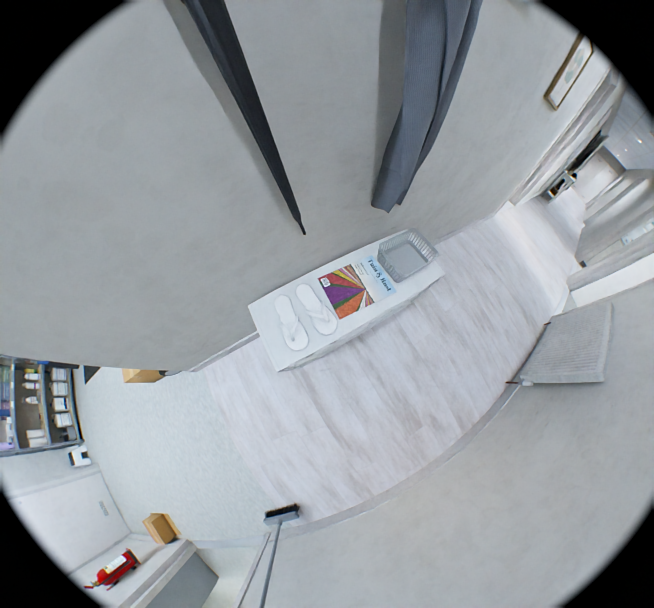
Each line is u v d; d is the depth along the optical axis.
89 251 0.159
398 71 0.158
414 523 0.474
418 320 1.157
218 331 0.787
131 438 0.838
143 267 0.291
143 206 0.195
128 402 0.946
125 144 0.095
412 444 0.909
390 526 0.518
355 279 0.740
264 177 0.308
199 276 0.442
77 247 0.132
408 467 0.858
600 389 0.274
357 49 0.111
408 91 0.161
